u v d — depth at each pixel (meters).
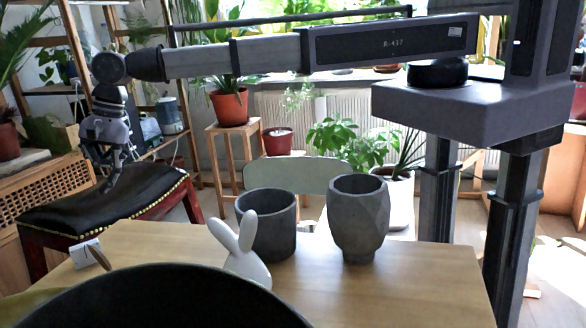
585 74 1.954
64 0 1.733
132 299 0.328
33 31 1.383
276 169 1.266
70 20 1.766
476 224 2.222
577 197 2.113
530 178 0.960
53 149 1.765
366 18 2.500
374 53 0.826
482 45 2.512
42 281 0.809
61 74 2.036
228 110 2.227
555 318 1.544
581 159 2.088
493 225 1.018
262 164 1.260
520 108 0.753
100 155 0.821
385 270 0.750
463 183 2.727
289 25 2.710
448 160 1.182
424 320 0.625
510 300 1.084
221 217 2.509
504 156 0.950
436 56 0.856
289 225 0.782
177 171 1.442
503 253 1.016
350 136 1.979
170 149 3.405
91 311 0.314
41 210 1.175
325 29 0.789
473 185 2.512
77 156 1.836
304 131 2.863
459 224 2.236
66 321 0.301
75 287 0.305
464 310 0.638
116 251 0.893
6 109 1.912
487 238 1.044
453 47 0.854
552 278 1.758
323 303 0.679
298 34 0.792
